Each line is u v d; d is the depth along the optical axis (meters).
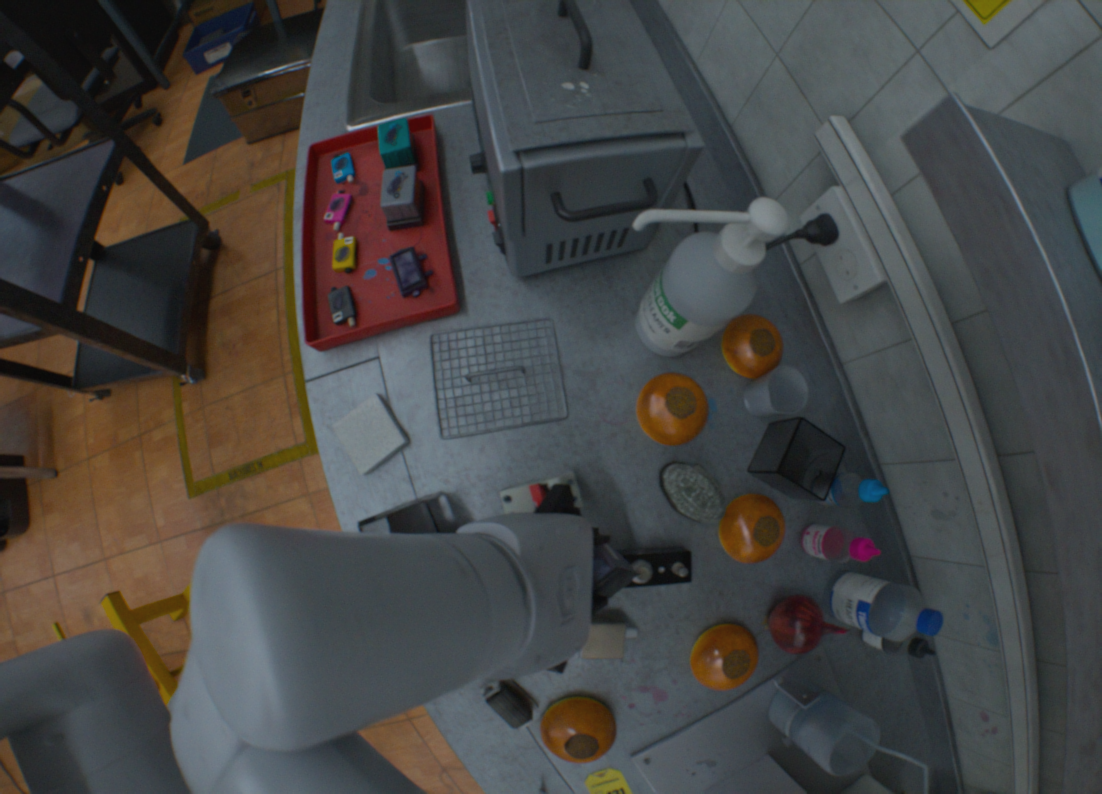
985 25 0.235
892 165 0.381
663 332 0.452
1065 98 0.209
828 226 0.433
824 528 0.490
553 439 0.449
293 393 0.972
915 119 0.338
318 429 0.350
